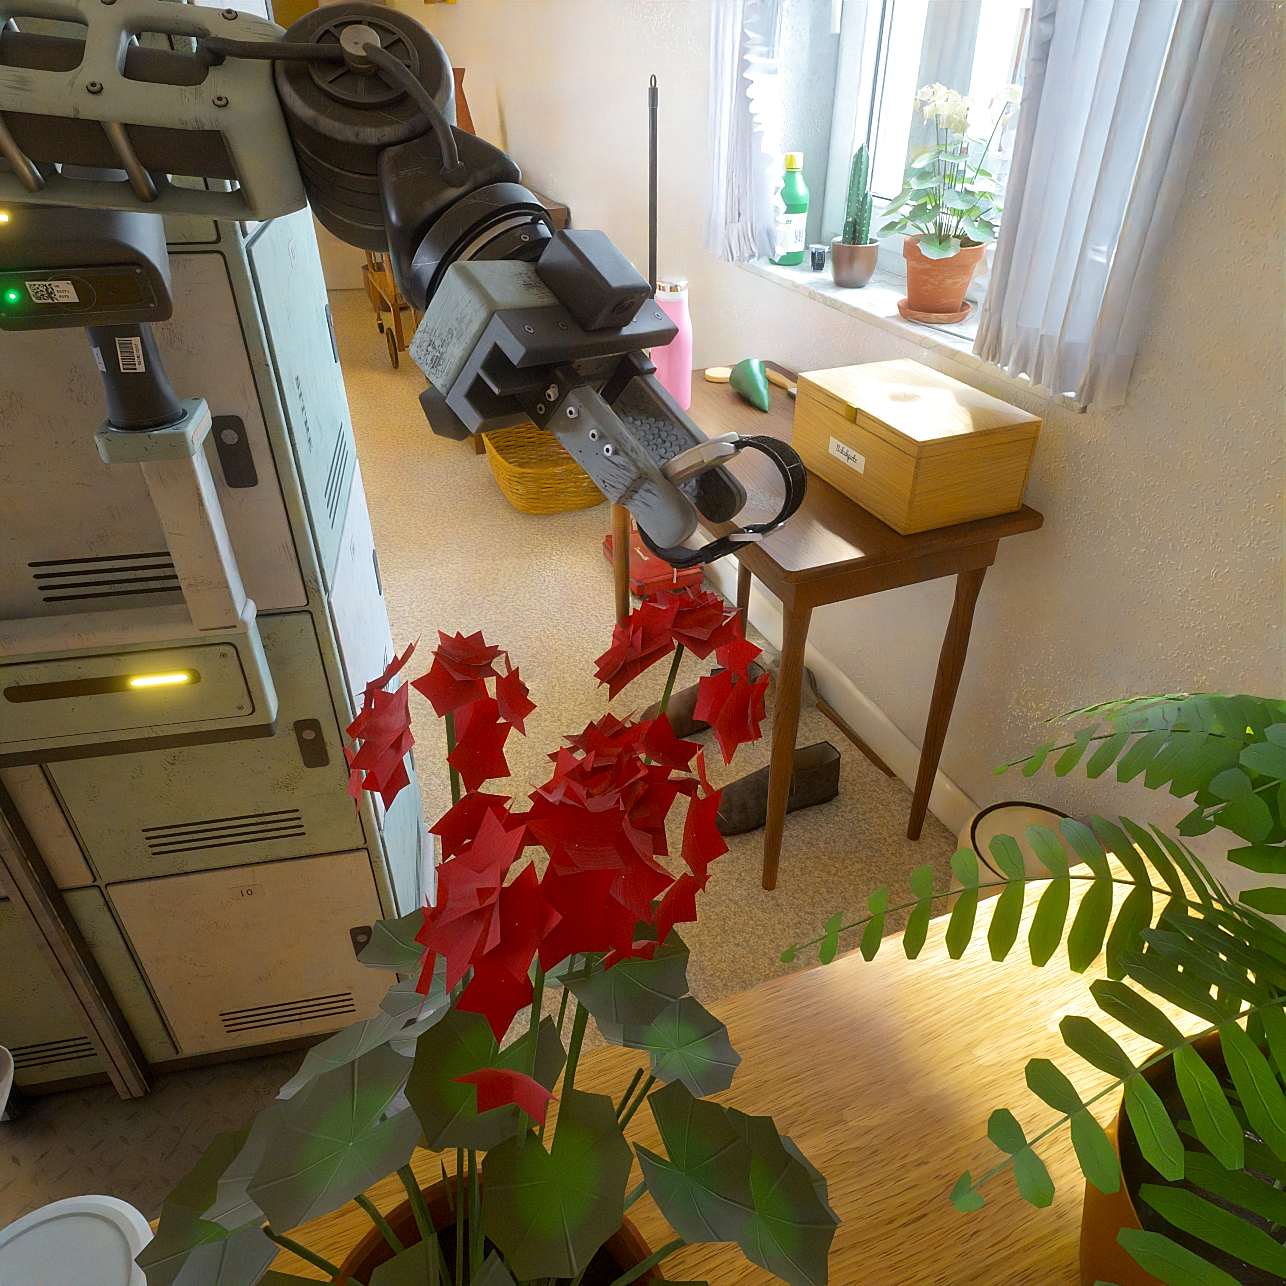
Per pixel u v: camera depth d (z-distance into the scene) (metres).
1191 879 0.298
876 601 1.782
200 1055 1.130
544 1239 0.249
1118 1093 0.514
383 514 2.797
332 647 0.852
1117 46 1.028
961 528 1.264
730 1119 0.323
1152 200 1.034
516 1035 1.354
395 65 0.368
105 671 0.746
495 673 0.284
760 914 1.538
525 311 0.356
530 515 2.792
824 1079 0.519
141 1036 1.080
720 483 0.398
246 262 0.670
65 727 0.767
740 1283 0.436
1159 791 1.254
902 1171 0.478
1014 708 1.484
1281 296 0.970
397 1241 0.312
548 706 2.007
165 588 0.785
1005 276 1.246
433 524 2.741
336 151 0.382
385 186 0.375
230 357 0.695
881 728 1.838
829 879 1.601
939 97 1.394
